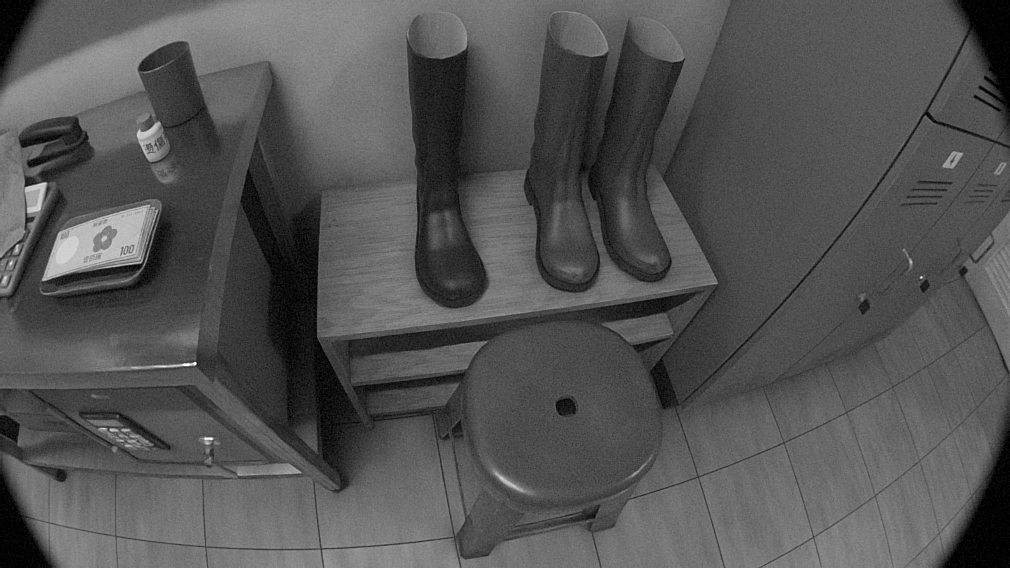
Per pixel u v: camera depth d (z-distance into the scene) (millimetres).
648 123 690
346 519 911
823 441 1073
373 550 876
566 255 738
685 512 966
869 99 435
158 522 812
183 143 491
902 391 1170
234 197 472
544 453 594
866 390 1172
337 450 1005
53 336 319
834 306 724
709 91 786
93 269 344
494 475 572
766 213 692
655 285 779
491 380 649
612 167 796
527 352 680
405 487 972
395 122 773
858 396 1160
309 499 926
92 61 487
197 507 861
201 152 481
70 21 414
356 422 1051
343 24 602
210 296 384
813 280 601
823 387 1178
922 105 352
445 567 871
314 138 758
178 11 493
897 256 623
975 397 1145
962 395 1153
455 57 550
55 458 669
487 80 742
